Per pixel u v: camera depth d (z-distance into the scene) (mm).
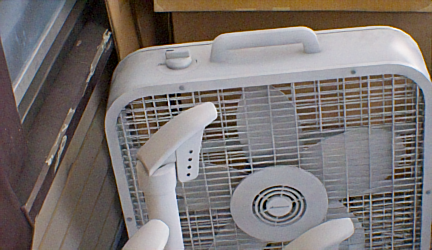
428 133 1502
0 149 1280
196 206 1714
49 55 1566
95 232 1809
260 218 1601
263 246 1711
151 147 1244
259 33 1456
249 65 1463
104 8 1754
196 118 1233
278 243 1915
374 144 1569
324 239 1310
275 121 1529
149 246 1044
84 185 1758
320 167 1594
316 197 1577
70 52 1630
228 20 1829
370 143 1514
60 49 1581
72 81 1557
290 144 1547
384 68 1431
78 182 1709
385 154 1571
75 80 1560
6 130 1300
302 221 1606
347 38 1499
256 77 1439
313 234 1325
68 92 1532
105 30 1689
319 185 1563
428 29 1771
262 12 1809
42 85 1498
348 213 1600
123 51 1734
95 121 1818
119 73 1522
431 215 1604
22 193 1328
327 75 1437
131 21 1789
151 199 1270
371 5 1609
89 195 1776
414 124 1613
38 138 1432
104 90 1852
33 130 1448
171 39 1887
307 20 1802
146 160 1239
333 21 1795
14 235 1159
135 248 1046
